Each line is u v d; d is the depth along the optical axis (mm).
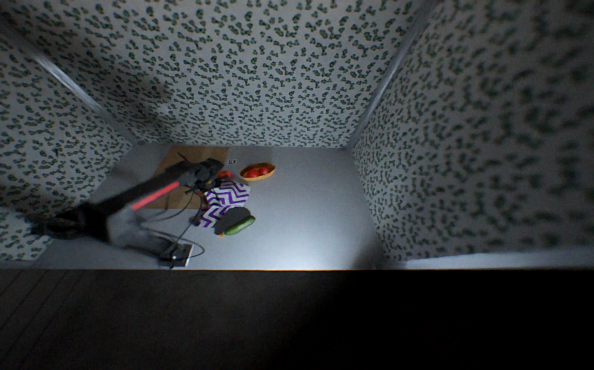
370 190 868
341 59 674
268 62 684
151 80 750
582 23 258
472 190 400
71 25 583
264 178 975
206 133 1038
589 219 247
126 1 530
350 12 552
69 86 755
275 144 1127
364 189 932
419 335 1223
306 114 911
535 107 304
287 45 633
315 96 817
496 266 325
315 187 949
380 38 613
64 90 748
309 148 1145
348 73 722
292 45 633
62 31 597
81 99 805
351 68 704
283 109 883
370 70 711
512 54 338
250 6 540
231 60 678
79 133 808
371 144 874
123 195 408
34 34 605
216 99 833
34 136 664
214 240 752
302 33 601
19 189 630
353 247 755
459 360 1151
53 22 576
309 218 833
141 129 1010
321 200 898
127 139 1049
